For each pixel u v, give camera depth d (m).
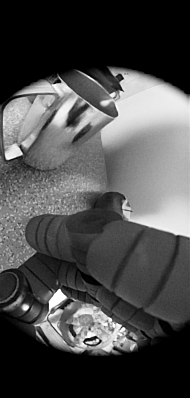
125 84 0.168
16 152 0.068
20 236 0.088
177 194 0.181
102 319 0.630
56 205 0.134
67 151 0.092
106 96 0.062
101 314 0.687
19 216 0.090
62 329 0.441
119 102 0.247
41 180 0.116
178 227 0.181
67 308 0.747
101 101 0.069
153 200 0.222
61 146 0.078
